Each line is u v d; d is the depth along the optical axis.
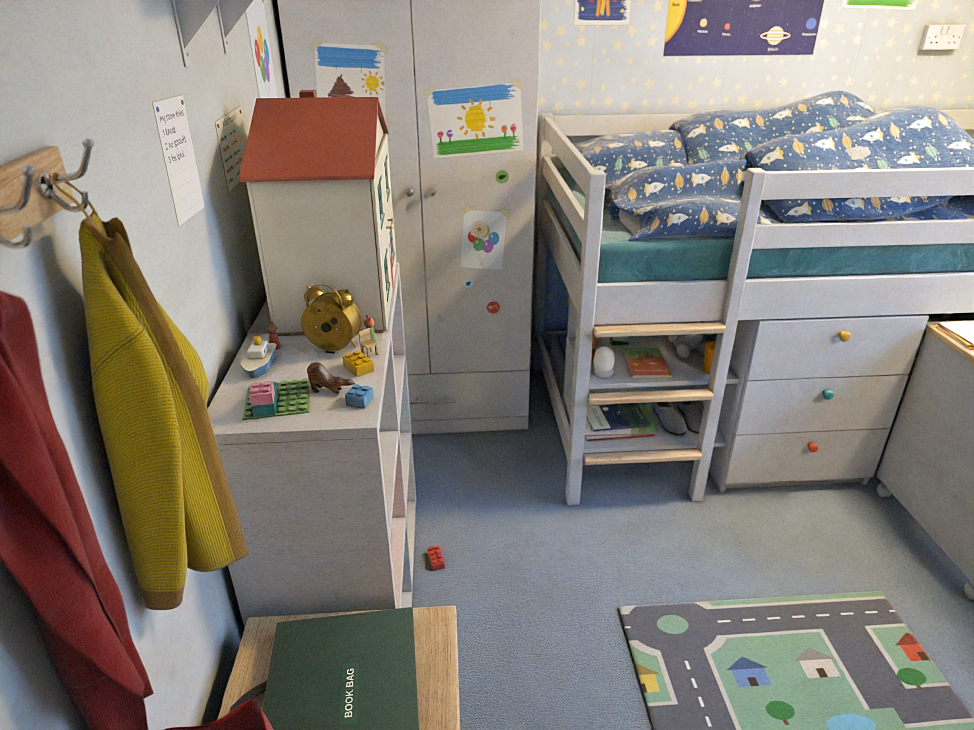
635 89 2.672
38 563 0.682
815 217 1.946
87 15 0.932
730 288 2.003
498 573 2.107
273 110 1.483
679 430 2.388
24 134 0.781
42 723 0.775
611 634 1.908
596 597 2.023
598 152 2.401
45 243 0.815
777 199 1.973
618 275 1.996
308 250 1.458
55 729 0.799
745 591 2.042
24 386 0.652
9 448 0.630
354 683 1.228
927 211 1.993
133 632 0.999
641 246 1.956
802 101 2.434
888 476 2.368
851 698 1.730
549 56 2.591
